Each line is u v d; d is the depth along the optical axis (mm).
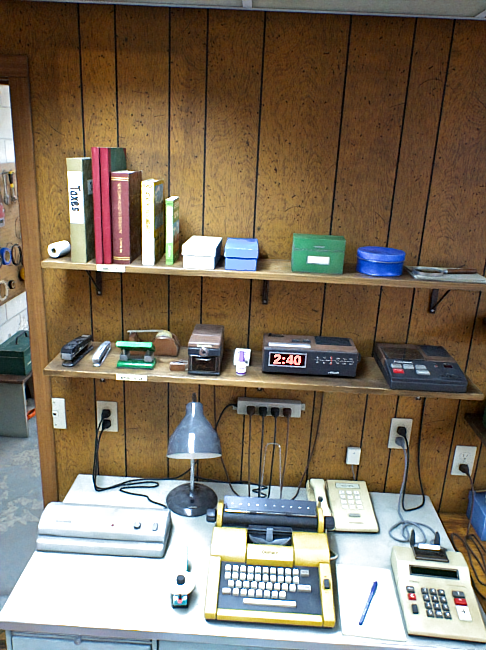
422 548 1475
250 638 1279
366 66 1474
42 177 1598
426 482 1873
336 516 1662
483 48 1450
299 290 1677
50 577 1417
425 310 1682
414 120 1512
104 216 1407
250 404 1763
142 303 1708
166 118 1534
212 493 1763
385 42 1454
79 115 1540
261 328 1720
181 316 1717
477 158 1537
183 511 1680
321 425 1819
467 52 1454
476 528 1804
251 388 1786
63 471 1913
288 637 1279
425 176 1558
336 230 1615
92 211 1477
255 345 1738
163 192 1547
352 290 1670
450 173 1553
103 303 1713
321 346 1544
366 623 1320
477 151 1531
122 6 1450
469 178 1555
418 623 1294
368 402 1787
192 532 1610
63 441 1875
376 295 1673
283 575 1386
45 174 1595
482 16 1397
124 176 1385
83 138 1561
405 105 1503
